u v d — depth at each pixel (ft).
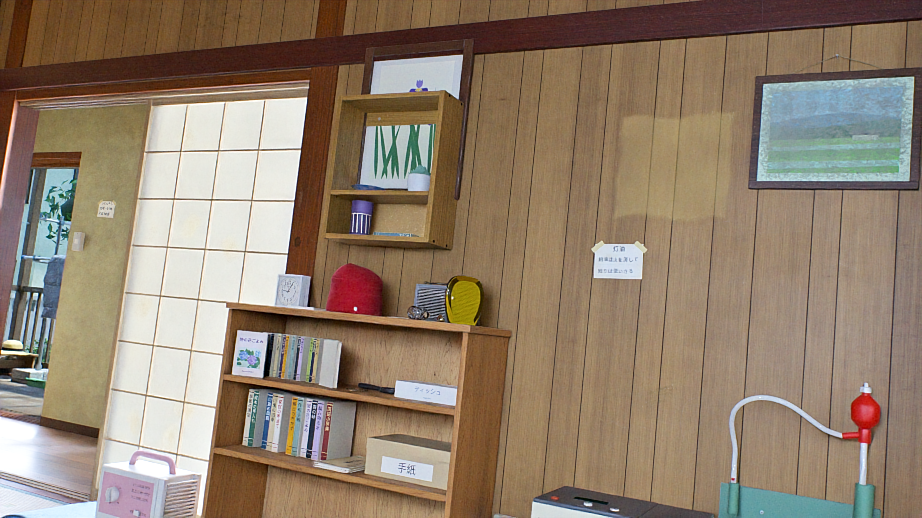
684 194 7.529
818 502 6.653
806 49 7.213
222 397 8.450
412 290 8.722
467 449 7.334
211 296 10.232
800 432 6.807
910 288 6.585
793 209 7.077
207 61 10.525
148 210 10.965
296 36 9.980
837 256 6.865
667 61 7.781
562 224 8.040
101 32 11.694
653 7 7.845
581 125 8.094
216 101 10.595
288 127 10.039
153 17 11.228
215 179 10.427
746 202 7.265
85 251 16.453
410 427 8.424
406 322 7.502
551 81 8.313
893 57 6.881
